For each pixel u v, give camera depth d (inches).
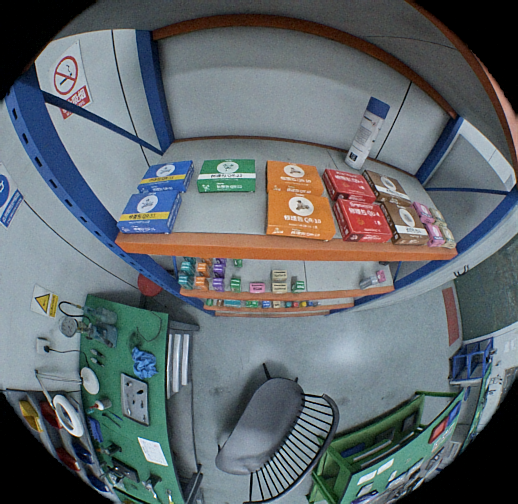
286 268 29.38
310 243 11.86
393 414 29.69
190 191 13.92
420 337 52.99
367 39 4.66
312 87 13.31
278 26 6.19
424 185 22.59
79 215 7.45
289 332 58.45
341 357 52.87
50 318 14.95
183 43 7.66
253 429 28.36
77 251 26.70
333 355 53.50
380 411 36.30
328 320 60.84
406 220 12.43
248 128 19.16
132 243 11.15
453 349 42.98
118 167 22.07
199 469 20.67
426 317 58.28
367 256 12.63
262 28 6.91
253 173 13.51
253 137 19.66
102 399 15.47
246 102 15.79
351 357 52.55
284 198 12.19
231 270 28.69
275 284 26.25
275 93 14.60
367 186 14.19
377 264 30.56
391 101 11.69
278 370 50.98
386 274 29.44
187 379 38.17
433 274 20.96
